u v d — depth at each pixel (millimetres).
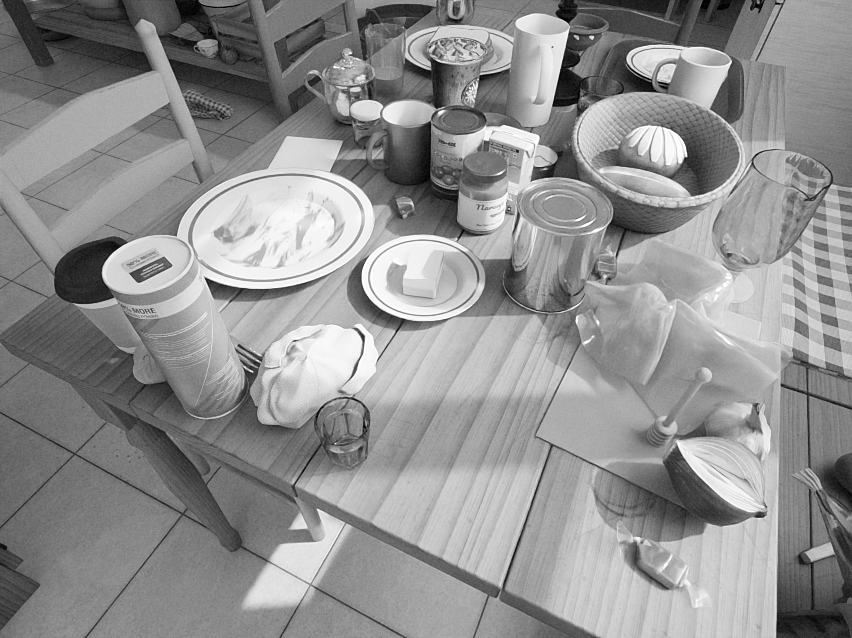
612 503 457
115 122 783
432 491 463
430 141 736
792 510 749
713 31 3214
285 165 807
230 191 733
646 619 397
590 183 695
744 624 396
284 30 1047
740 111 906
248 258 659
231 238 685
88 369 548
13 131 2334
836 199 1239
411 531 440
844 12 1390
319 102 952
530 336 584
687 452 437
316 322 595
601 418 512
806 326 957
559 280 566
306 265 635
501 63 1034
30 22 2653
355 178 790
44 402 1392
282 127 890
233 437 497
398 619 1058
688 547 433
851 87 1492
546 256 546
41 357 558
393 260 650
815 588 680
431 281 596
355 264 661
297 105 2286
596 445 492
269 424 476
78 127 734
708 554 429
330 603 1076
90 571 1113
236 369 498
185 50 2456
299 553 1141
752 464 423
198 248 652
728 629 393
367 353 514
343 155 833
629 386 538
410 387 537
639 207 653
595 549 431
